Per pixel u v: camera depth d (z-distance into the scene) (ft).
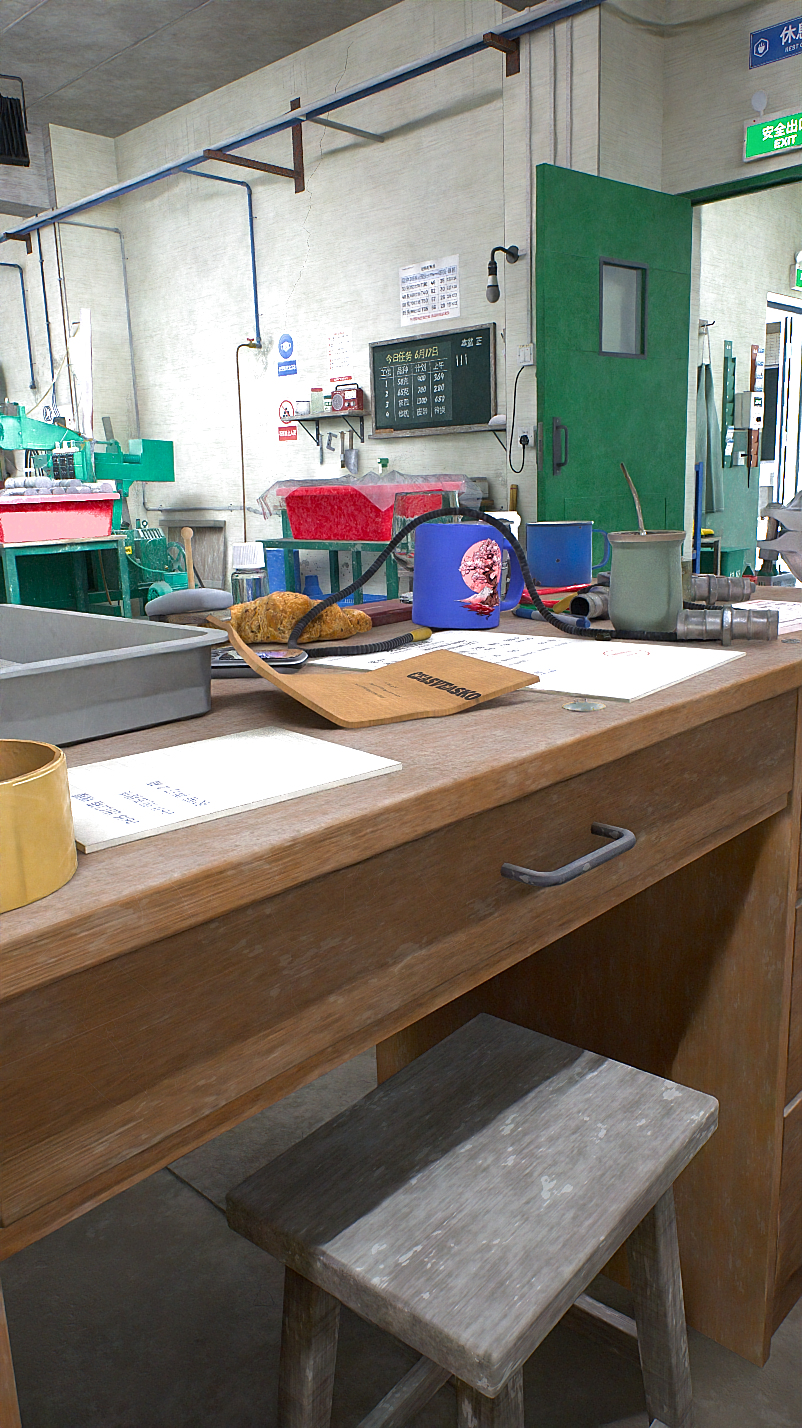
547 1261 2.009
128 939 1.280
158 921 1.310
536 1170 2.274
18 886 1.232
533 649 2.902
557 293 12.606
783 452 25.833
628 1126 2.416
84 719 2.015
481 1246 2.055
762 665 2.602
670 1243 2.531
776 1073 3.223
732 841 3.180
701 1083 3.426
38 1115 1.332
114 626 2.500
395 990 1.819
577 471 13.331
